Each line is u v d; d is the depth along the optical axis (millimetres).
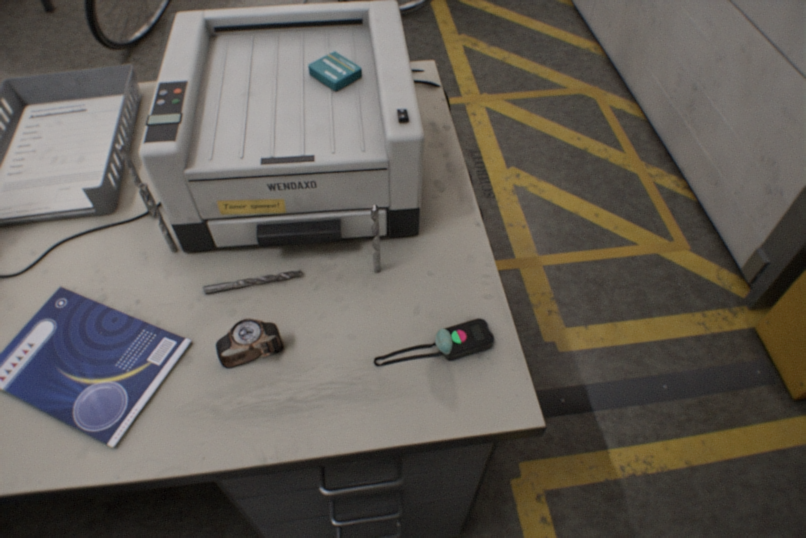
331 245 879
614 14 2411
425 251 874
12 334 778
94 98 1089
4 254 863
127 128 1035
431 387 737
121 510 1364
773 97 1566
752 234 1730
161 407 718
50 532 1327
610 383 1577
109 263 854
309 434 699
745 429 1499
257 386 736
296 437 696
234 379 742
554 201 1997
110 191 897
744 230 1765
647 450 1466
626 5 2302
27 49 2561
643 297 1755
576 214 1961
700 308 1732
